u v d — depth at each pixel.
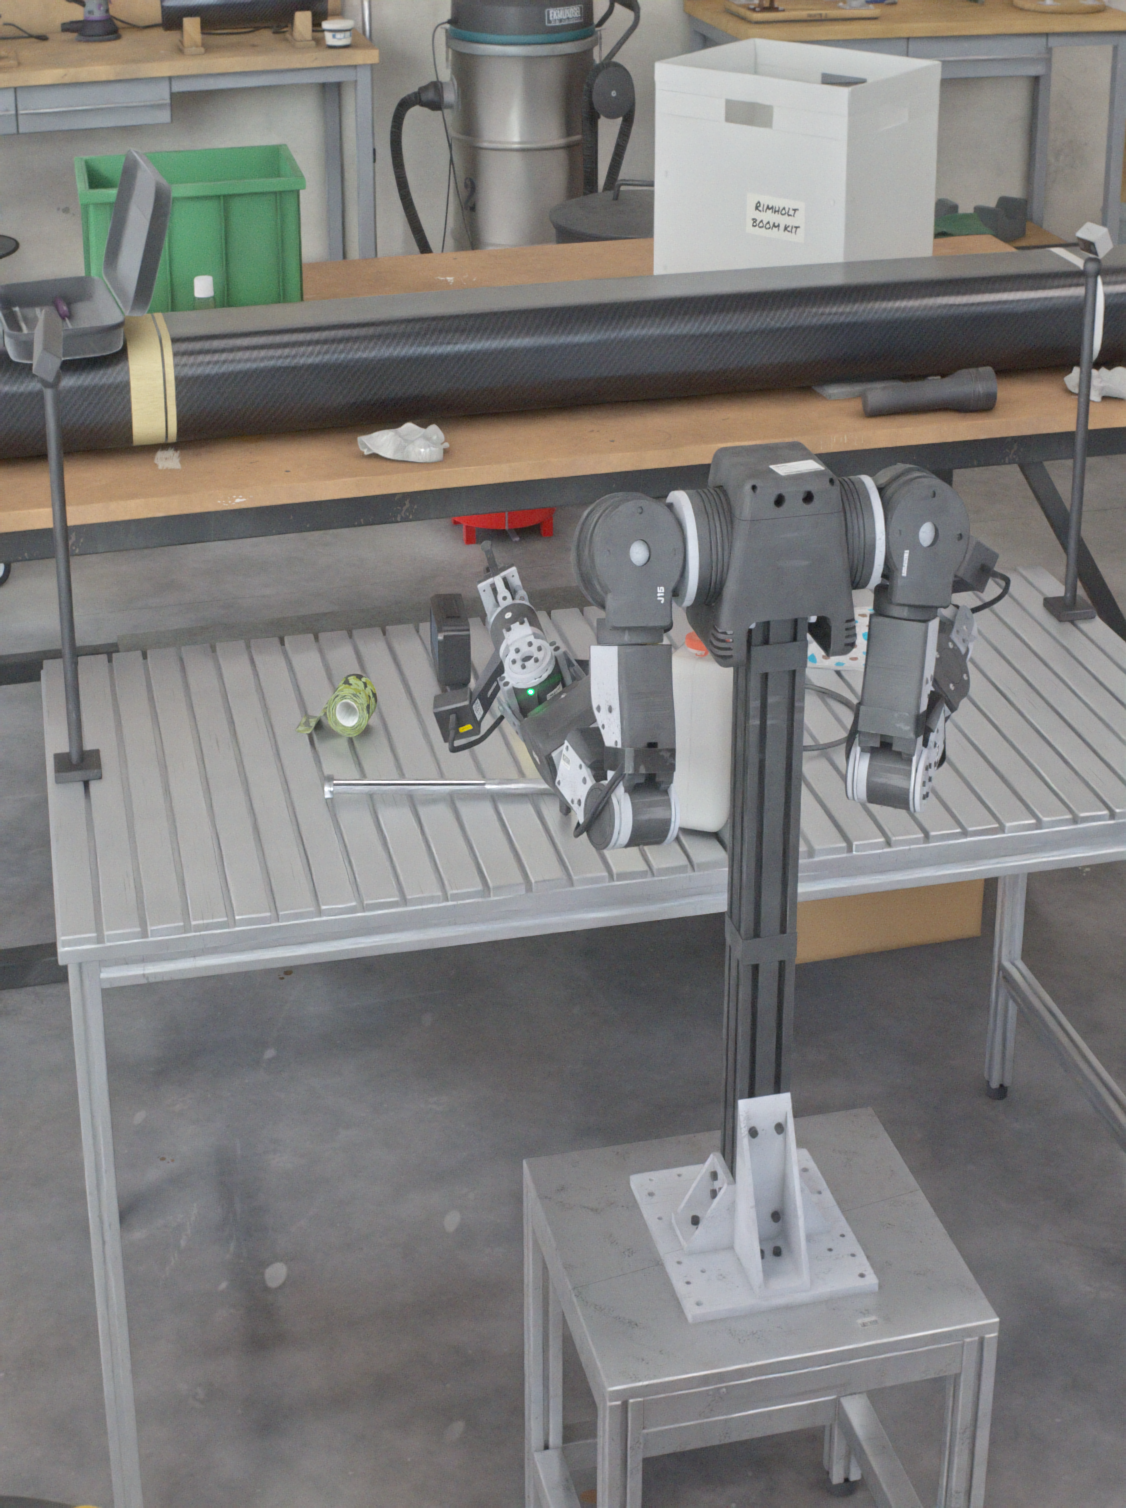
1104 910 4.361
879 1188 2.710
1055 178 8.349
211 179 4.294
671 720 2.318
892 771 2.407
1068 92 8.254
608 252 4.577
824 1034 3.992
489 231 7.171
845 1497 3.005
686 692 2.729
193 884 2.677
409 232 7.820
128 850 2.750
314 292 4.323
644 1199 2.677
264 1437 3.113
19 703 5.218
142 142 7.498
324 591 5.797
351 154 7.685
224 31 7.239
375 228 7.570
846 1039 3.977
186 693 3.180
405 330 3.522
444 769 2.937
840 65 4.231
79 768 2.915
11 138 7.388
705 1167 2.620
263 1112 3.794
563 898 2.694
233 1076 3.887
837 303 3.678
